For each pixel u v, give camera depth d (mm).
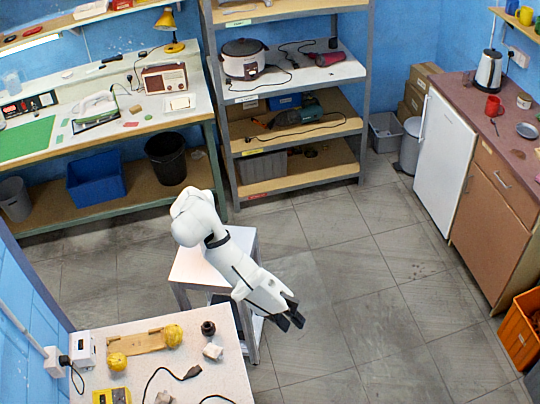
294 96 2949
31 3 2258
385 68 3255
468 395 2025
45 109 2566
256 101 2878
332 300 2515
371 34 2369
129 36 2616
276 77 2580
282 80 2551
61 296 2607
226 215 2937
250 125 2890
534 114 2169
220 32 2767
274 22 2810
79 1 2358
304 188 3169
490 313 2334
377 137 3289
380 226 2880
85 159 2977
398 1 2887
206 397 1289
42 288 1354
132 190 3003
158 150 3021
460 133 2280
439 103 2424
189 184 3008
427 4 2945
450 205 2562
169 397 1266
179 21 2642
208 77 2923
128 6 2282
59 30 2219
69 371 1356
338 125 2836
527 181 1804
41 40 2253
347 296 2526
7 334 1006
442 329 2318
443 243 2744
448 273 2579
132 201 2926
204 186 2985
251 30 2811
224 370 1360
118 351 1408
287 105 2985
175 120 2332
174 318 1504
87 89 2571
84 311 2526
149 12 2546
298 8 2207
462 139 2274
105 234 2965
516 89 2353
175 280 1799
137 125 2326
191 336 1452
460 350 2215
